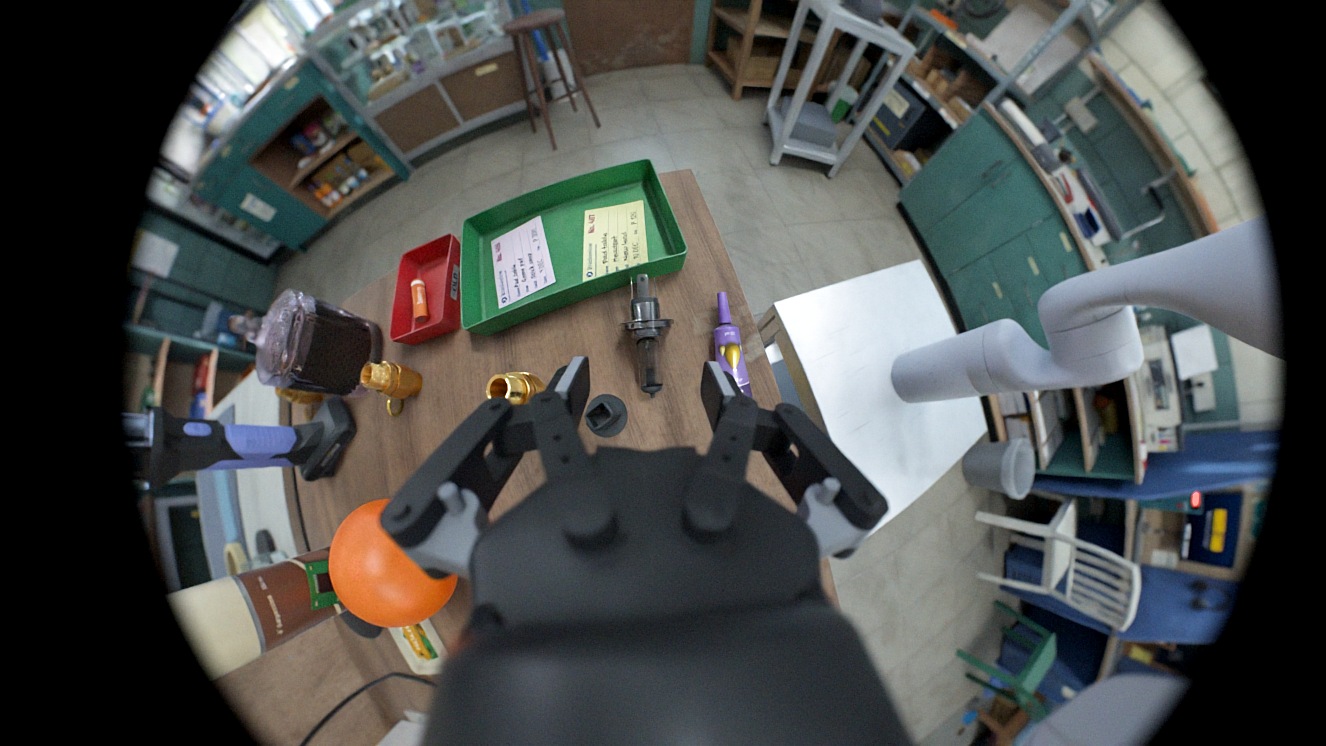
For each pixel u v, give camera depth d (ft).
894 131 3.906
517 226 0.733
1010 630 2.557
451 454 0.187
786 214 3.851
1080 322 0.386
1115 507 1.697
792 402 2.417
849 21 1.584
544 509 0.172
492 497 0.227
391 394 0.498
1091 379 0.377
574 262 0.728
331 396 0.532
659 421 0.675
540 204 0.721
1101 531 1.779
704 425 0.685
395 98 1.961
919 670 2.556
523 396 0.524
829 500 0.232
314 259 2.719
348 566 0.218
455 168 3.470
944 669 2.557
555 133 3.803
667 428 0.674
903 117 3.547
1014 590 2.672
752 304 3.462
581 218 0.759
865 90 3.925
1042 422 2.577
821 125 3.409
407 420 0.579
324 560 0.243
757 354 0.737
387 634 0.390
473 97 2.842
